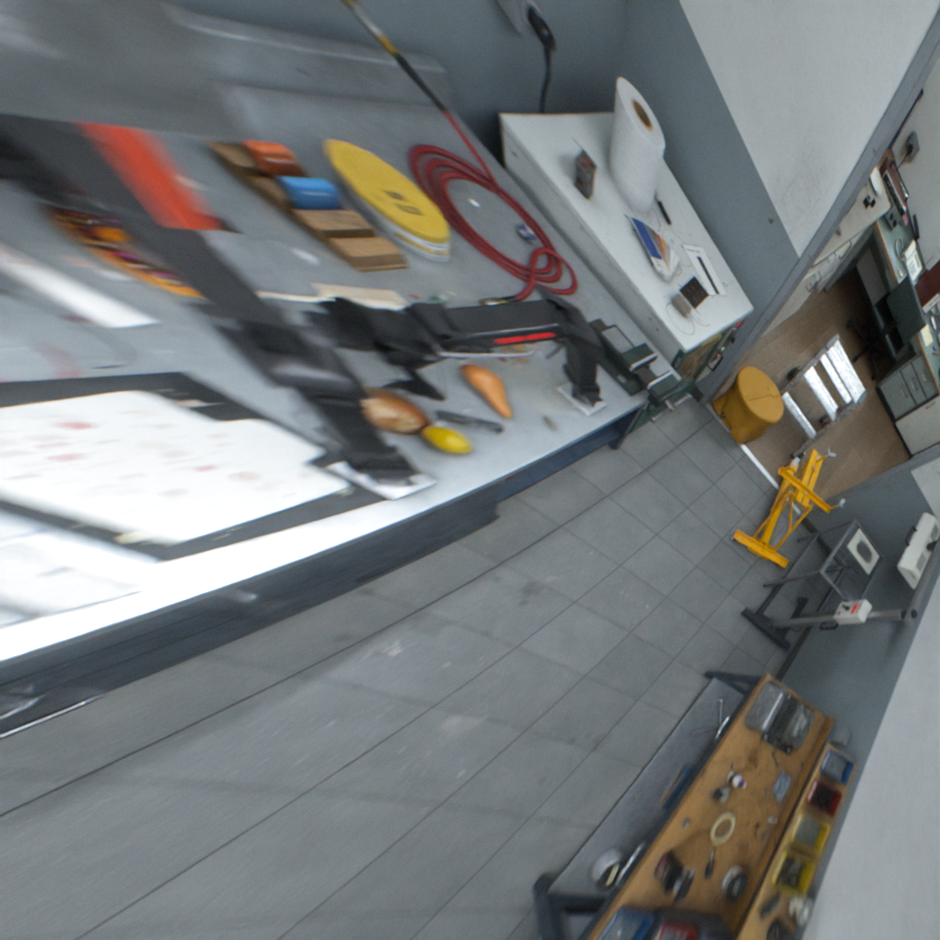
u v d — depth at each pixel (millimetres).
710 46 1418
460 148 1270
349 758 1553
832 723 2043
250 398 986
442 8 1191
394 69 1168
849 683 2232
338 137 1135
